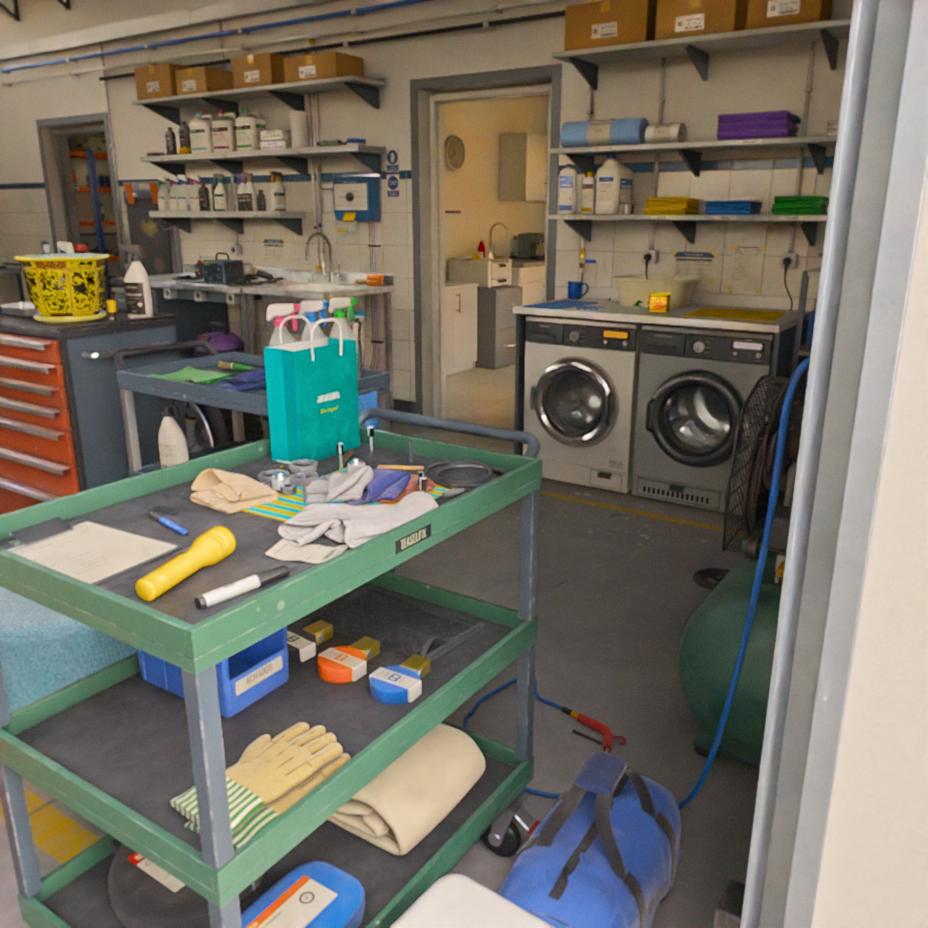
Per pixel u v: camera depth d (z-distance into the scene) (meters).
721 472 3.782
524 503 1.571
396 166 5.070
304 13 5.181
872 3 0.741
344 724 1.360
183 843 1.055
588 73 4.160
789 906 0.950
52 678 1.958
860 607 0.827
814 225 3.806
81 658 1.982
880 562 0.807
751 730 1.788
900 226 0.725
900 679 0.824
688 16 3.661
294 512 1.372
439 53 4.727
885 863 0.879
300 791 1.194
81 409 2.821
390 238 5.235
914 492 0.775
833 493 0.892
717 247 4.131
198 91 5.431
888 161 0.789
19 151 7.223
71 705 1.408
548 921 1.372
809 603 0.936
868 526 0.801
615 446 4.049
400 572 3.210
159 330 3.027
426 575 3.184
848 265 0.830
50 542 1.242
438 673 1.512
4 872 1.744
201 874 1.030
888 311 0.746
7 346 2.894
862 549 0.809
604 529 3.654
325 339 1.741
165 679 1.440
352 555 1.127
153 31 5.879
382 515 1.305
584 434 4.092
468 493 1.367
